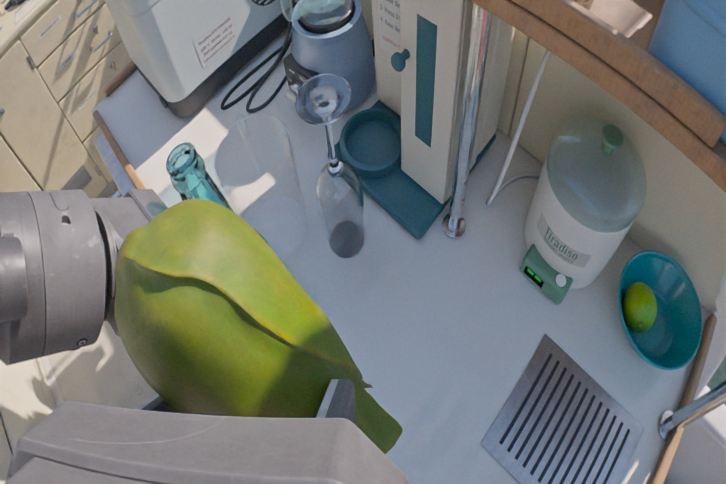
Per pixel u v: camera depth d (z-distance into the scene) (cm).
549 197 46.6
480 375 50.2
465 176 50.1
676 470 80.2
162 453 8.7
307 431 9.6
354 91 66.7
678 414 41.0
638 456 43.3
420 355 51.9
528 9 29.9
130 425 9.7
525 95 57.5
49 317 20.7
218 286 12.1
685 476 78.3
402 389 50.3
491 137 62.1
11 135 128.1
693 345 43.8
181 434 9.5
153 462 8.3
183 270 11.7
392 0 51.1
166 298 11.7
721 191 39.6
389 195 59.9
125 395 144.1
